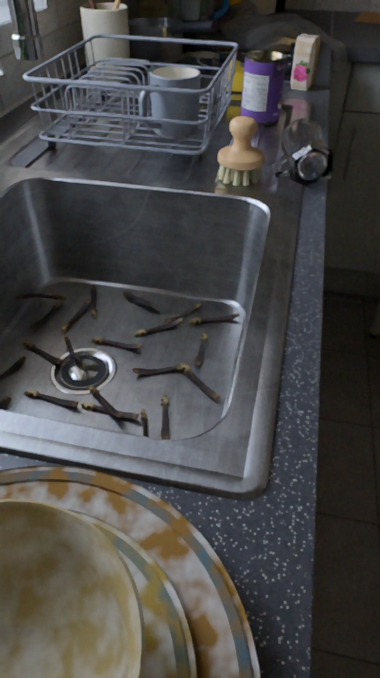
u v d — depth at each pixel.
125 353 0.722
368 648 1.106
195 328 0.766
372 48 1.449
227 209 0.730
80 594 0.280
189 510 0.353
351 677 1.065
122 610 0.252
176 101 0.788
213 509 0.353
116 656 0.253
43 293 0.828
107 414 0.637
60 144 0.875
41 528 0.281
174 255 0.792
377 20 1.756
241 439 0.396
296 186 0.740
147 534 0.320
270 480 0.371
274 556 0.329
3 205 0.721
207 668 0.265
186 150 0.861
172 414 0.638
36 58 0.466
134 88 0.737
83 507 0.334
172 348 0.731
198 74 0.786
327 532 1.307
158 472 0.371
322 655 1.095
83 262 0.837
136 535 0.320
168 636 0.273
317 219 0.673
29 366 0.700
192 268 0.799
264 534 0.340
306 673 0.279
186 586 0.296
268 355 0.467
